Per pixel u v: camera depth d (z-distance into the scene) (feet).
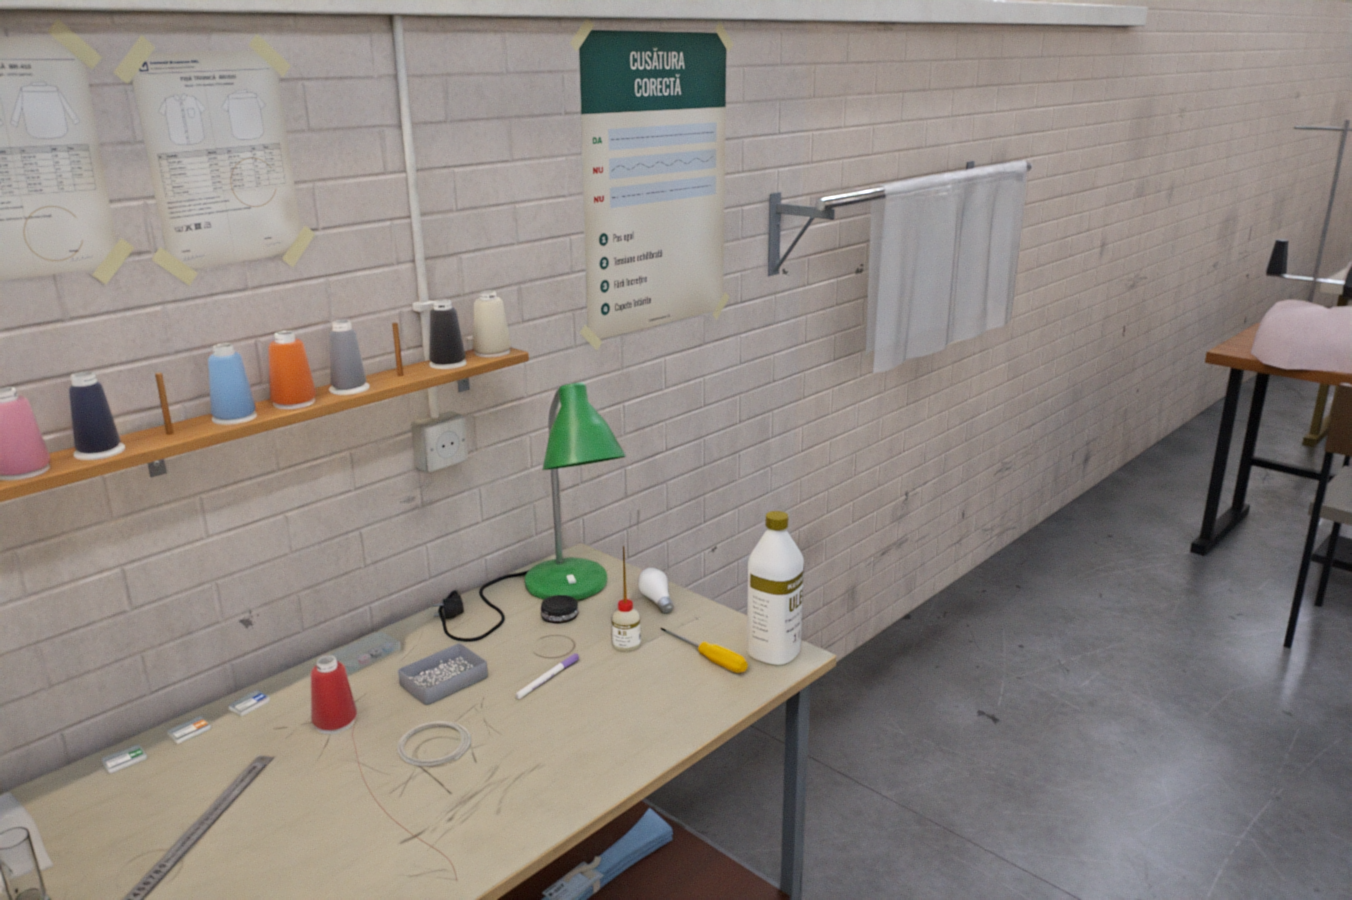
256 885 4.280
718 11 7.038
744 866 6.702
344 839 4.524
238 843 4.510
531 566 6.902
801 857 6.326
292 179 5.317
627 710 5.383
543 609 6.216
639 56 6.794
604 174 6.816
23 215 4.497
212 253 5.114
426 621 6.251
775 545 5.570
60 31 4.434
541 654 5.893
